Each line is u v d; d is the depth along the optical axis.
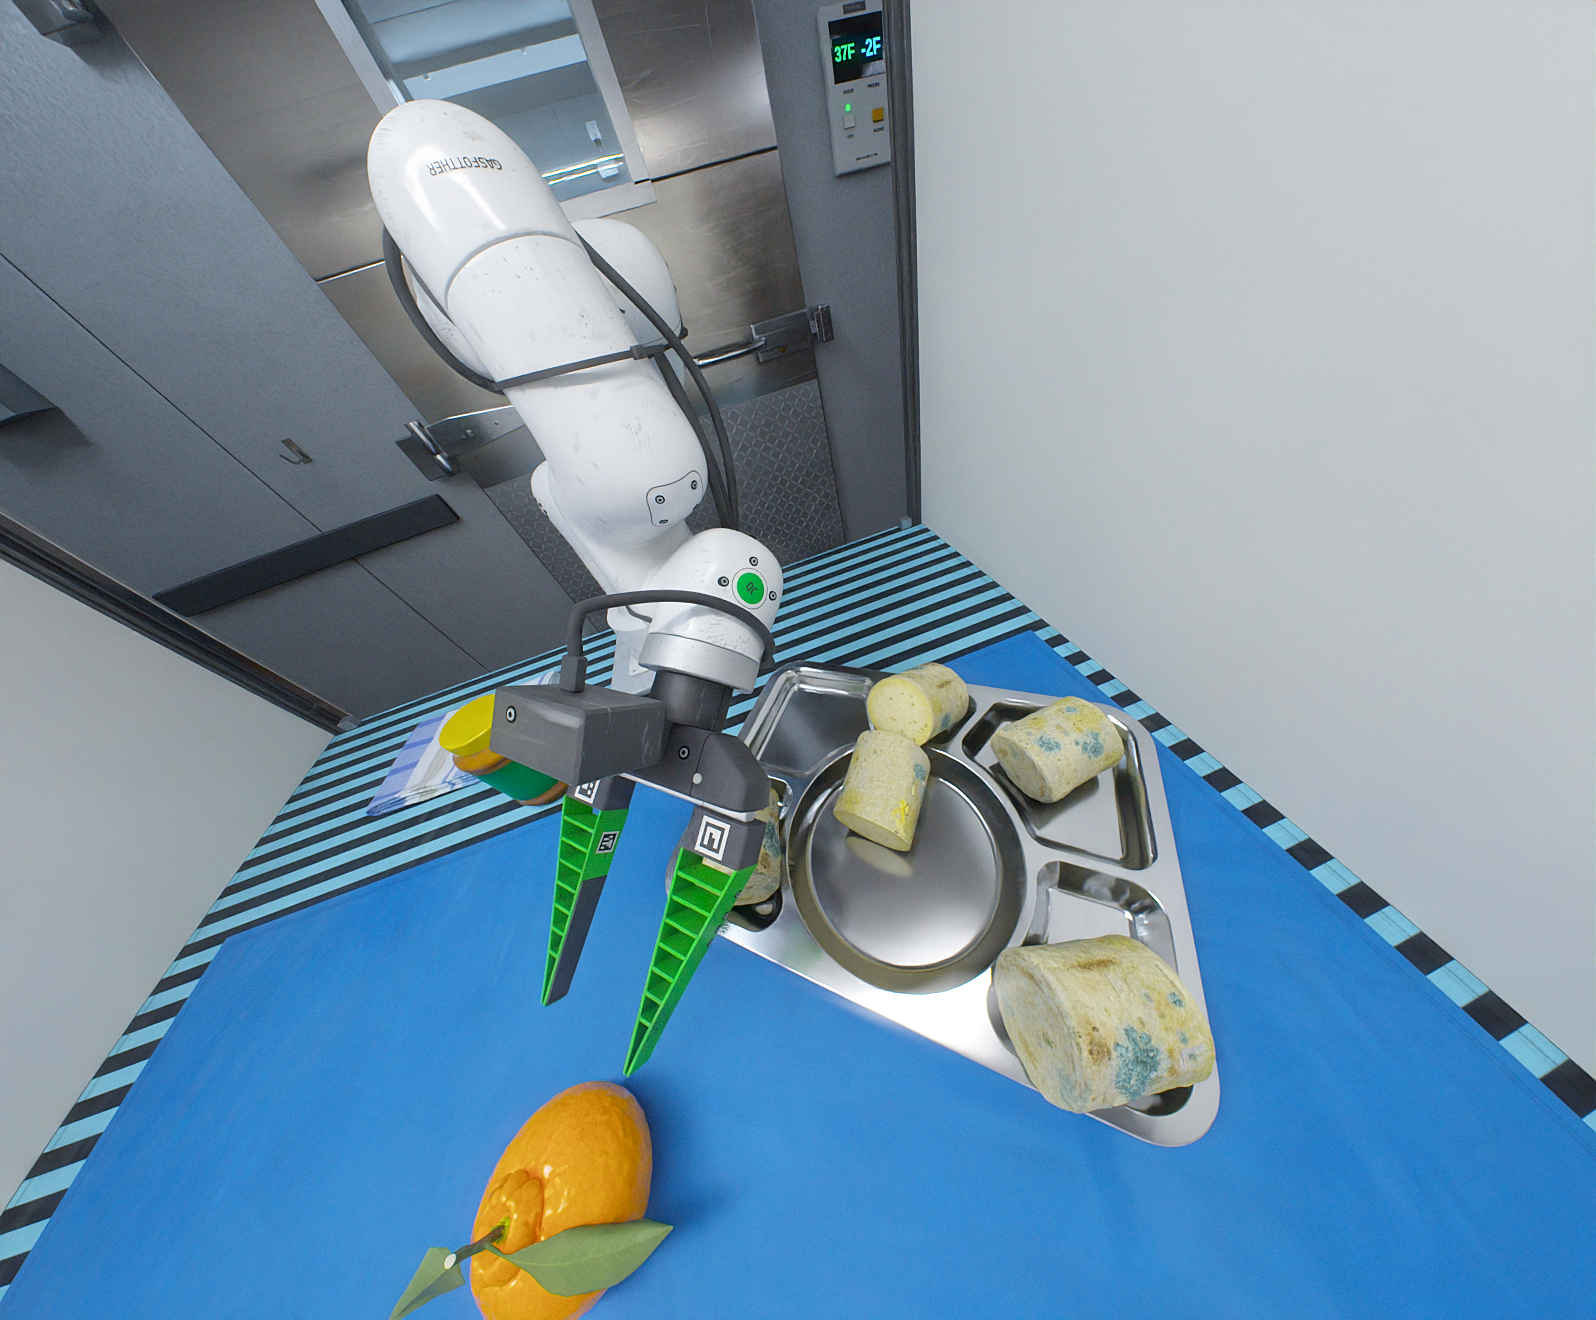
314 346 0.824
